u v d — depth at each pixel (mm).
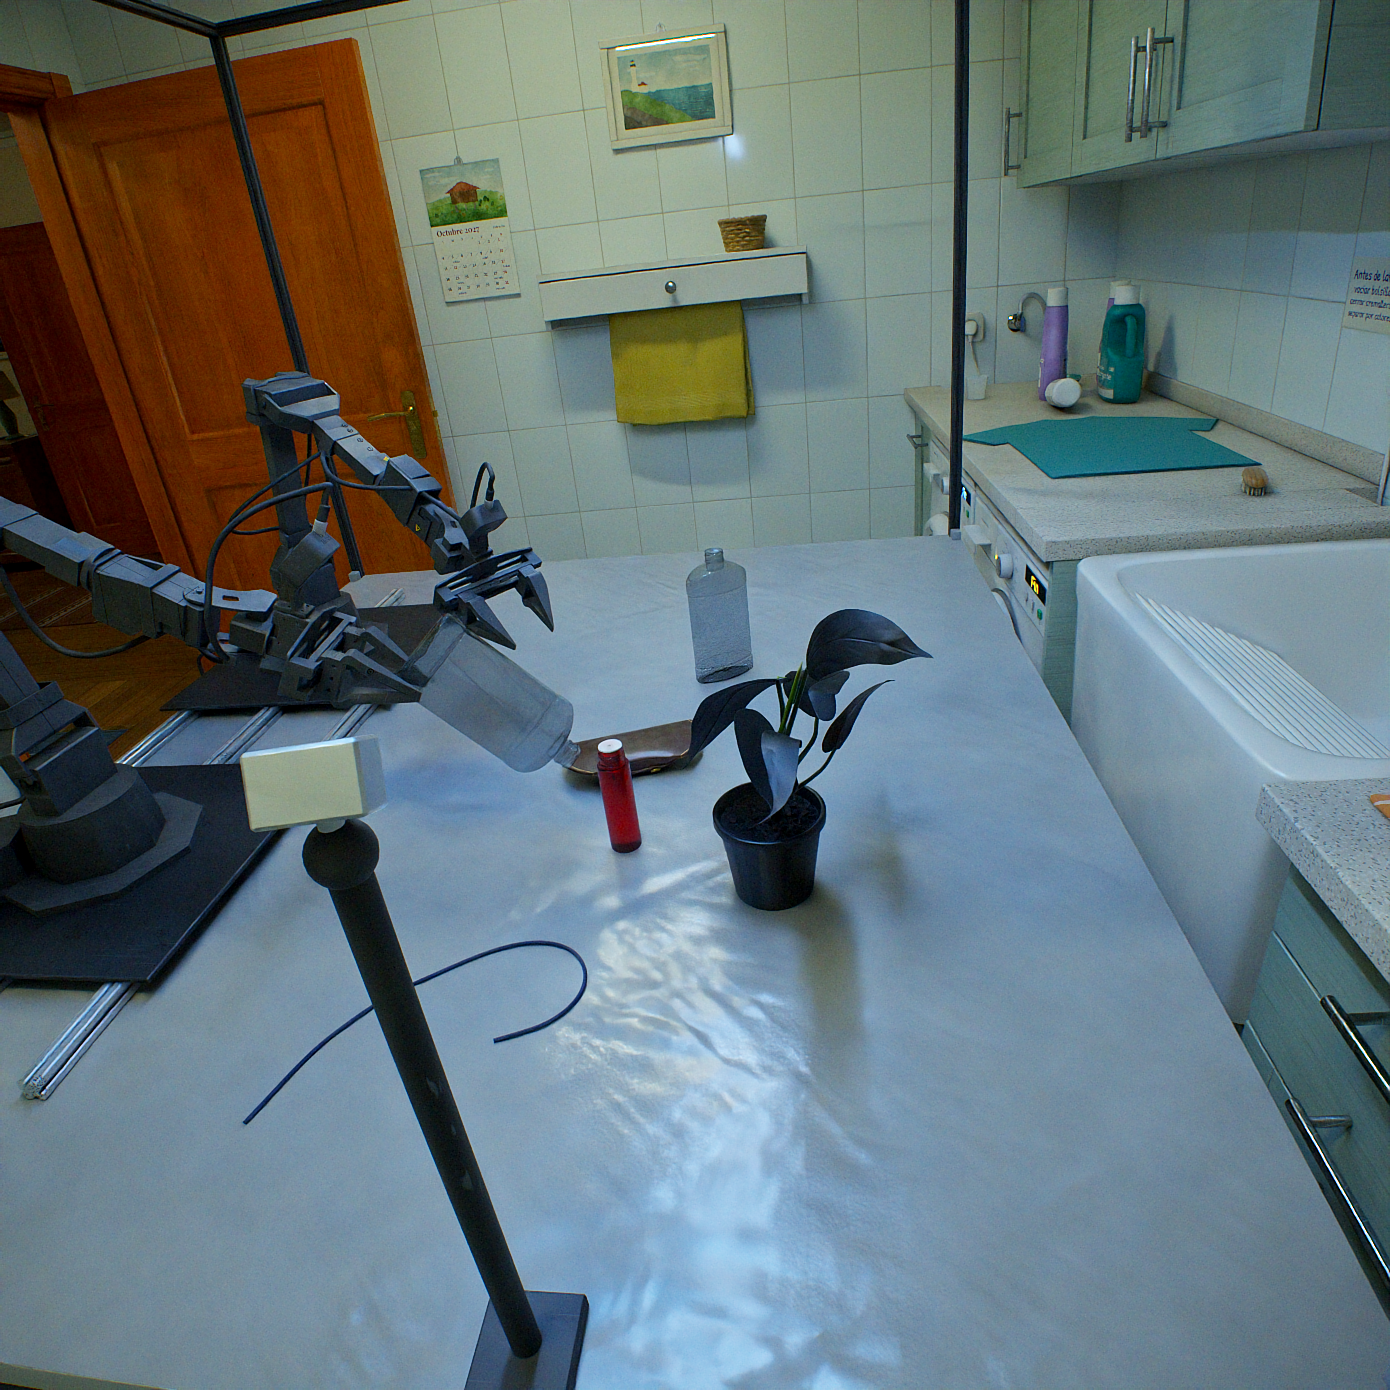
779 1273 520
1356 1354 439
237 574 3027
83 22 2458
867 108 2423
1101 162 1765
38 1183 619
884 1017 687
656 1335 495
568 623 1514
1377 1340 443
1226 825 883
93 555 766
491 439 2954
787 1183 572
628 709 1204
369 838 323
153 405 2759
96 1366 500
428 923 846
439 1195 588
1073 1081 615
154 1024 757
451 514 1132
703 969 755
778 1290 511
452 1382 481
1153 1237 511
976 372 2727
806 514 2984
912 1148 584
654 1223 556
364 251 2499
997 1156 571
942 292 2629
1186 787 975
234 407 2746
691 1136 611
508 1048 699
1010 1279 500
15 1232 584
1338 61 1032
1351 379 1506
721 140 2491
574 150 2534
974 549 1840
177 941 816
